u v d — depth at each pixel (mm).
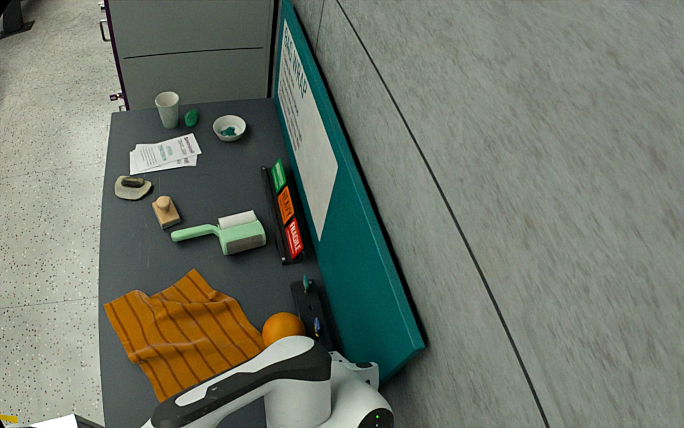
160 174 1219
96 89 2630
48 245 1904
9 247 1836
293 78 1150
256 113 1451
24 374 1506
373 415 529
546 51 342
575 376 354
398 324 658
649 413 267
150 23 1319
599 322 324
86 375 1595
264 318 1024
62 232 1965
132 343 913
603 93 292
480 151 465
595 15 281
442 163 548
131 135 1288
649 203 266
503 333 461
